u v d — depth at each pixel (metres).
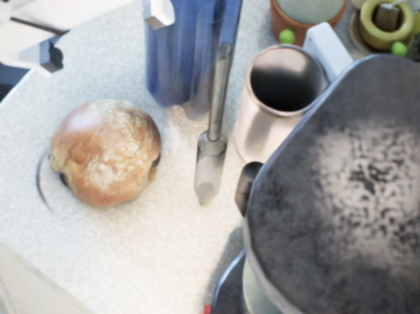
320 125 0.730
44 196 1.036
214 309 0.961
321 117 0.733
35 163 1.049
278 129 0.957
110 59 1.095
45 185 1.041
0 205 1.031
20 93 1.076
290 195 0.710
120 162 0.993
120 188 1.000
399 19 1.100
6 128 1.061
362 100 0.739
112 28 1.108
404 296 0.688
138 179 1.009
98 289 1.005
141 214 1.034
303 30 1.045
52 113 1.069
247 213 0.708
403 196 0.714
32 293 1.134
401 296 0.688
